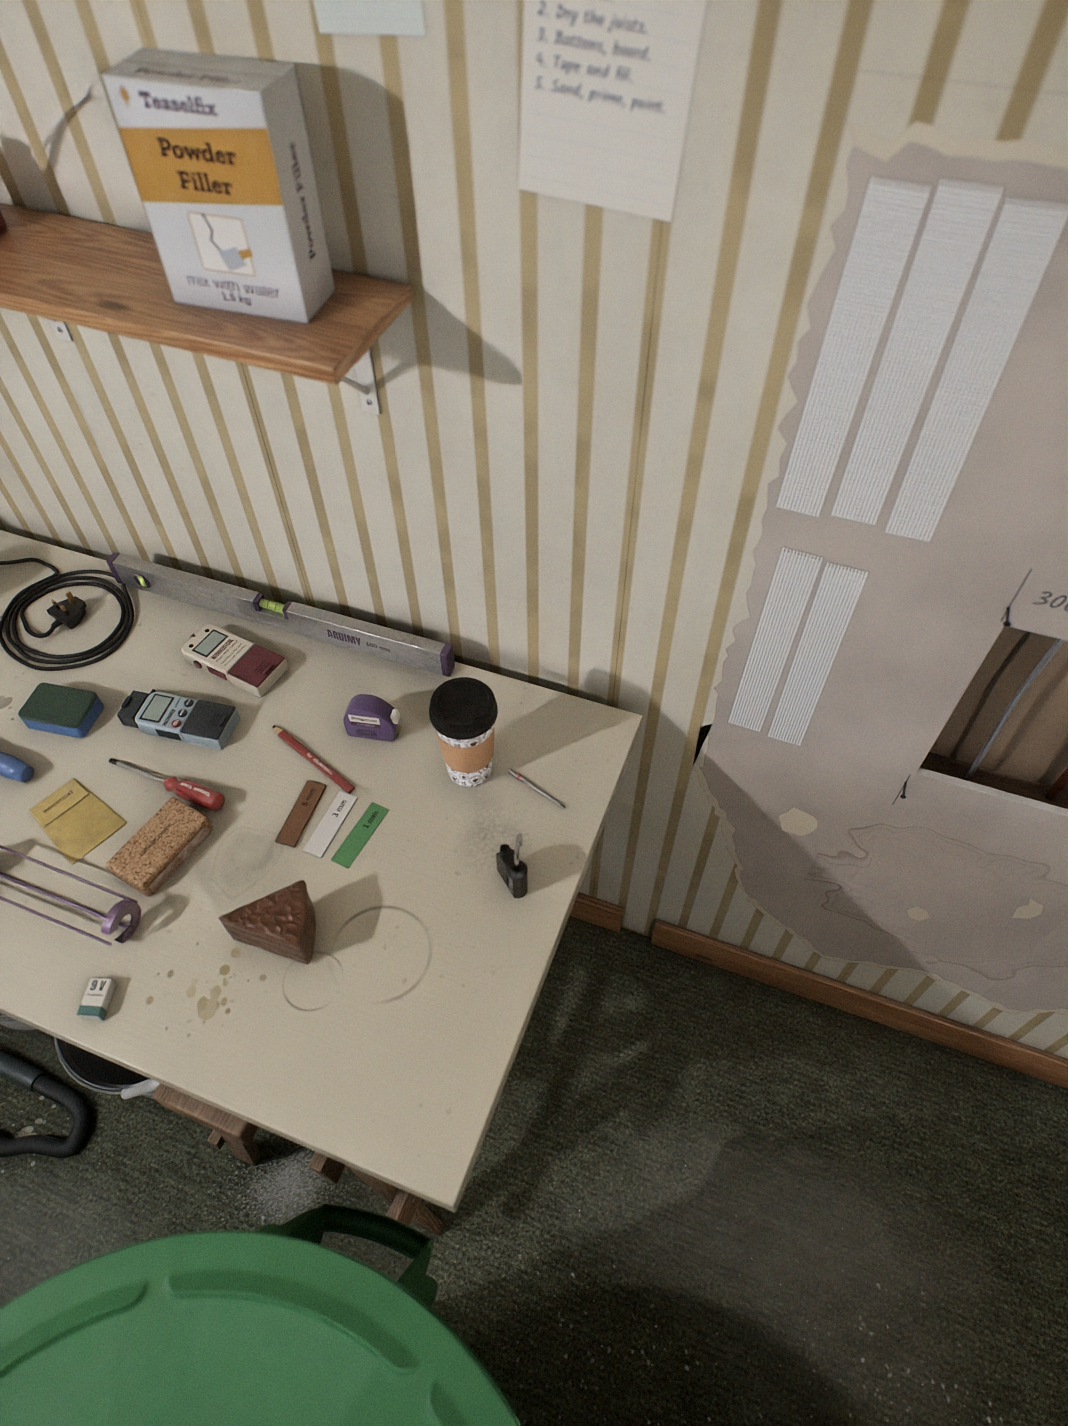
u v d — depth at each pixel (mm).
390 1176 950
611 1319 1537
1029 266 737
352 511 1264
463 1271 1582
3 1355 808
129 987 1077
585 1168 1680
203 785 1251
